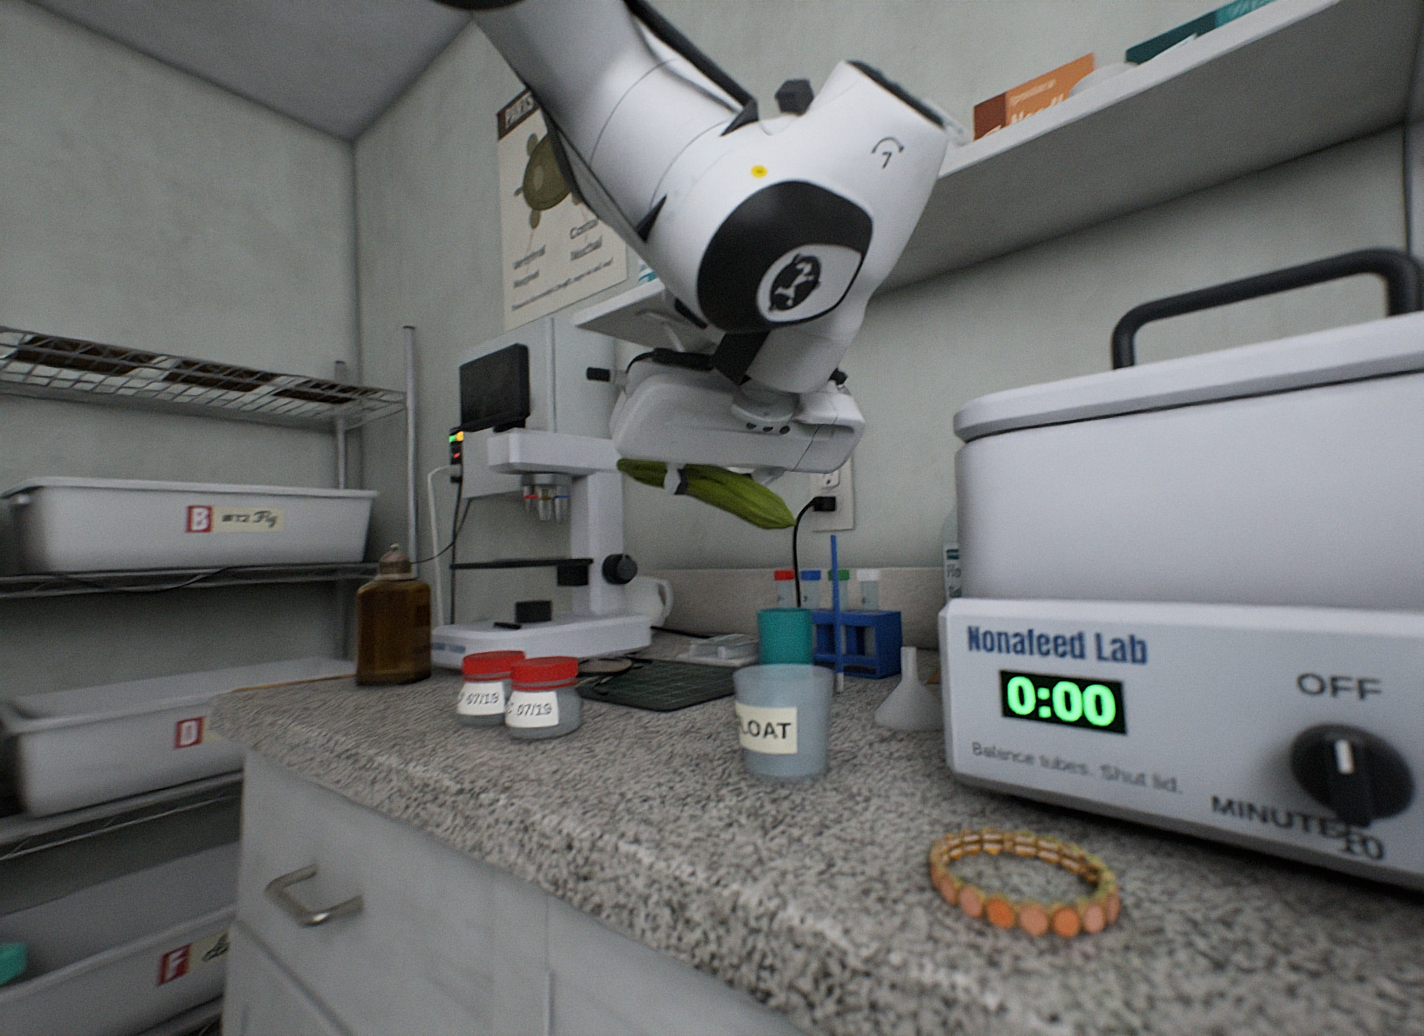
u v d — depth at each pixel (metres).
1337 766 0.231
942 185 0.660
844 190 0.355
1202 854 0.288
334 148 2.079
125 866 1.657
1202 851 0.290
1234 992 0.205
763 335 0.442
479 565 0.787
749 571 1.024
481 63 1.628
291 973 0.639
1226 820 0.268
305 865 0.627
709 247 0.330
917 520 0.888
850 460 0.950
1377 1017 0.198
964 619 0.333
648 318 0.974
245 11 1.644
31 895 1.557
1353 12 0.489
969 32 0.862
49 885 1.575
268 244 1.932
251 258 1.901
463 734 0.510
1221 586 0.294
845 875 0.271
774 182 0.324
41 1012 1.256
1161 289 0.721
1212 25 0.585
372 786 0.475
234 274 1.870
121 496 1.337
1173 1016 0.194
